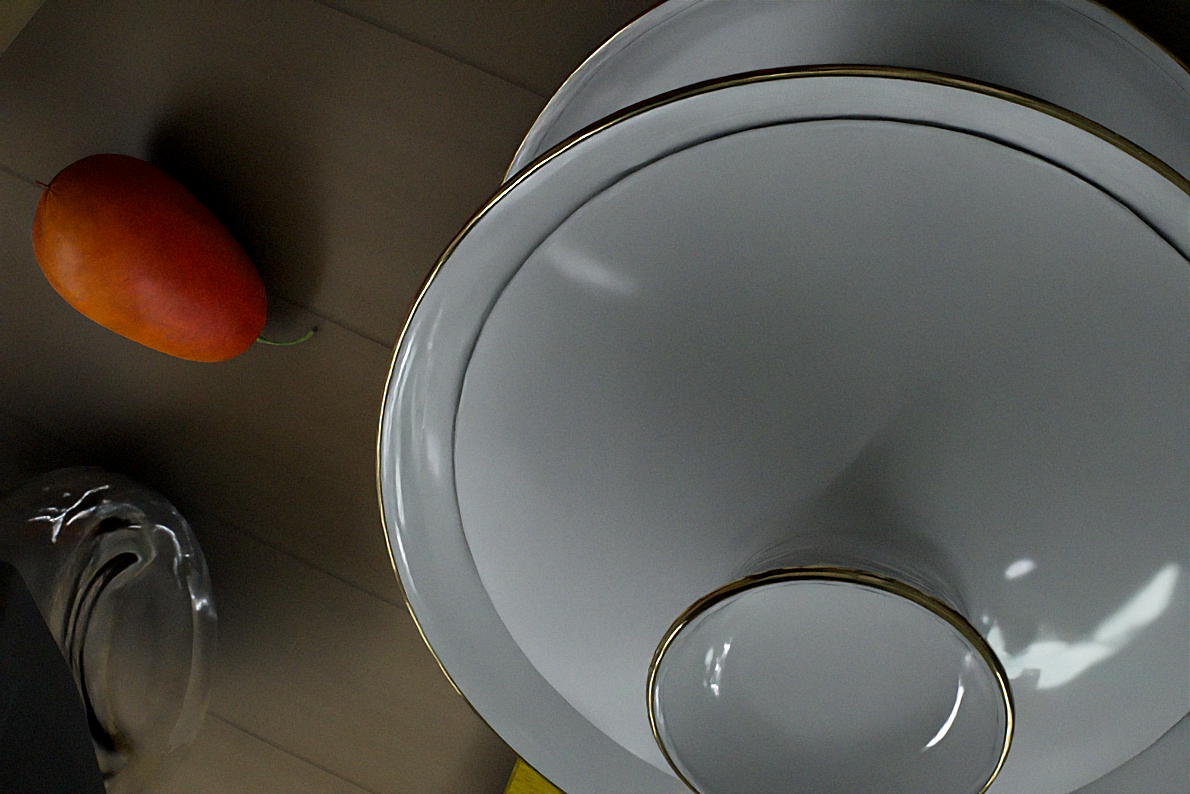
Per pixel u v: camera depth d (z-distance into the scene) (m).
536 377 0.148
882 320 0.132
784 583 0.122
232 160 0.219
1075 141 0.122
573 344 0.145
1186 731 0.155
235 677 0.275
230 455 0.248
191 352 0.216
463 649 0.169
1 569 0.104
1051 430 0.132
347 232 0.220
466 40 0.200
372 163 0.213
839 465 0.134
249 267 0.219
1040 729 0.150
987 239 0.129
